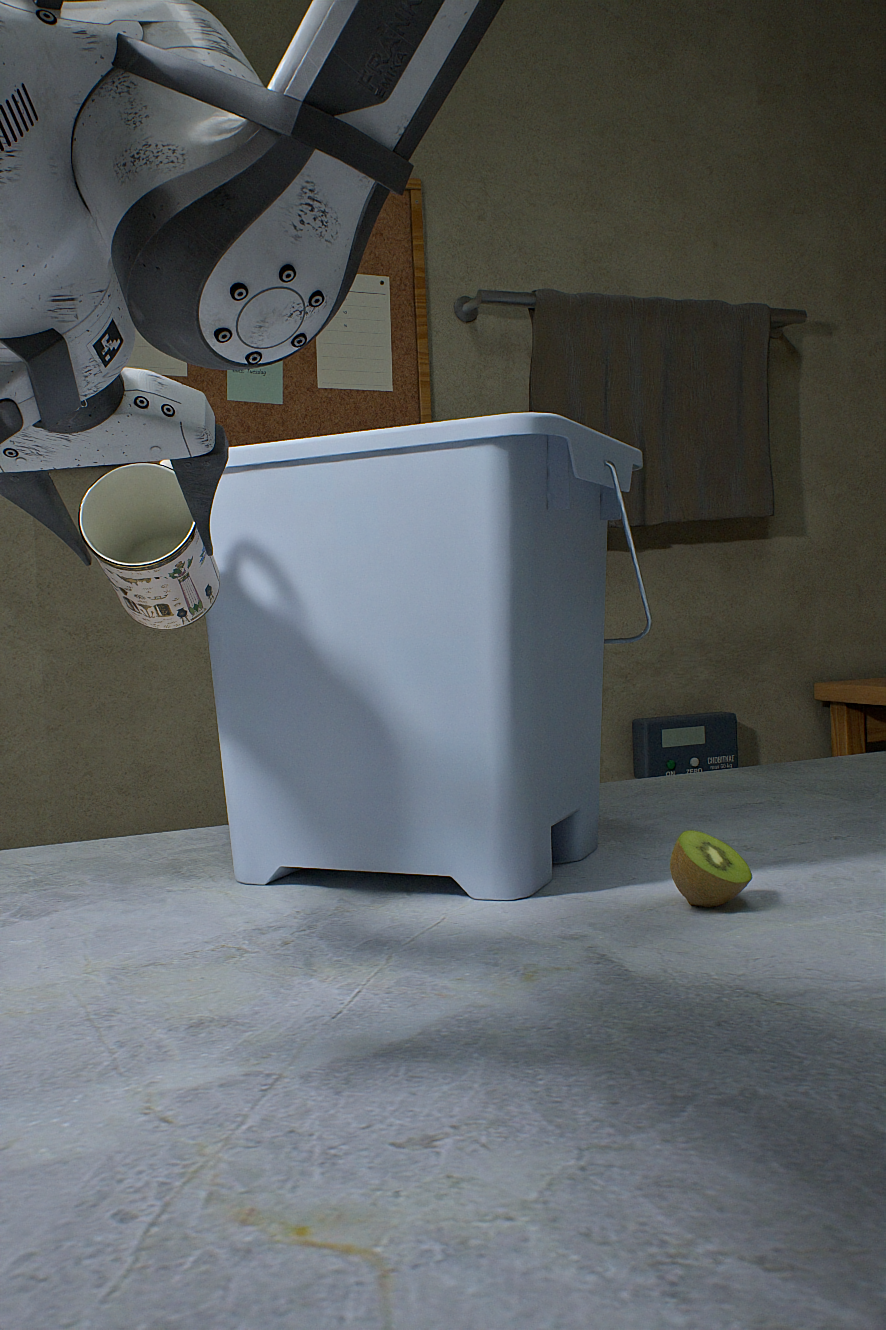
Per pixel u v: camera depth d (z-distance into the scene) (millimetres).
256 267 456
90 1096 509
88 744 1789
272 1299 350
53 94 475
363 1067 528
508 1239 378
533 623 815
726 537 2202
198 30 497
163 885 918
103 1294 357
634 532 2129
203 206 441
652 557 2144
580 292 2078
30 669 1756
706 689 2193
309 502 851
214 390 1836
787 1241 369
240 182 439
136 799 1817
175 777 1838
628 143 2107
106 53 477
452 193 1985
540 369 1952
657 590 2150
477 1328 331
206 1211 405
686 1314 334
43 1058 557
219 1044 565
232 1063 540
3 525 1737
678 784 1310
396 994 627
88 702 1787
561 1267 360
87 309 547
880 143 2313
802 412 2259
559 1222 387
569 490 826
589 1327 330
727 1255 363
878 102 2309
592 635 946
